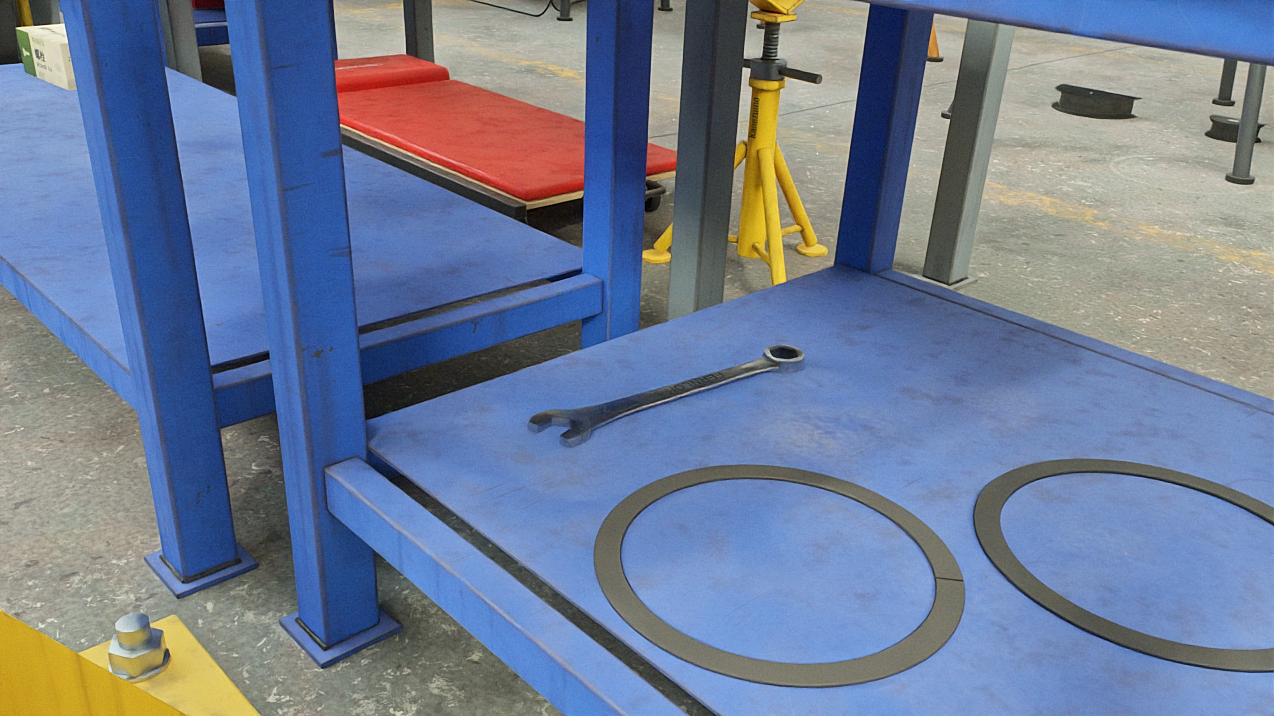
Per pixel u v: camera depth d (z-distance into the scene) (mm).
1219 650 692
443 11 3925
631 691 645
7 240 1246
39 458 1185
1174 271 1833
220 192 1432
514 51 3336
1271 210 2153
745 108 2792
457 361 1434
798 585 737
